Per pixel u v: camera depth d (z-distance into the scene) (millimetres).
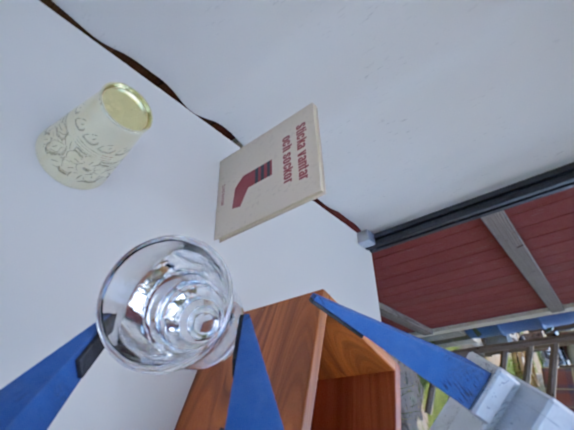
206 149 685
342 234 1001
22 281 382
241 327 153
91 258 446
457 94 690
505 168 880
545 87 665
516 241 1419
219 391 444
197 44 601
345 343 502
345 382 562
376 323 183
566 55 618
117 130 396
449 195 965
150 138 587
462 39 579
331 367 557
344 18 553
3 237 383
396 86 660
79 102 510
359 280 983
